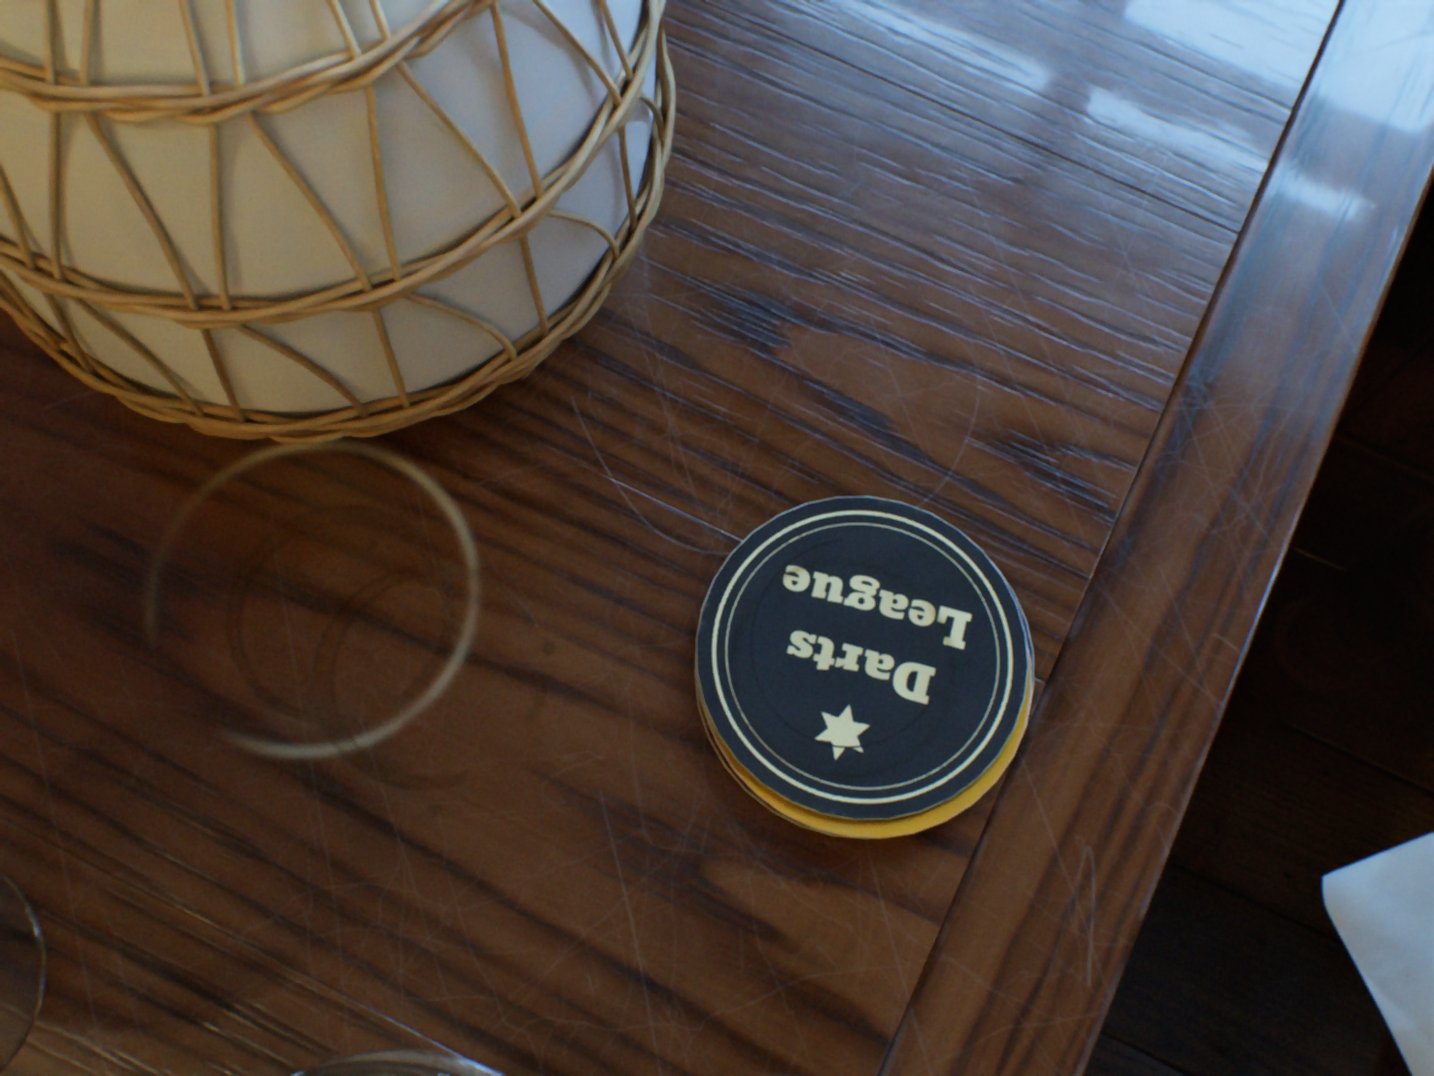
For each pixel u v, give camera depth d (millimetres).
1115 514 466
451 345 389
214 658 443
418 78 317
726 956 423
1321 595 907
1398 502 1242
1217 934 1161
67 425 463
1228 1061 1134
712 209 492
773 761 431
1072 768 443
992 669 441
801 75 509
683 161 497
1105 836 437
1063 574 460
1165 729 447
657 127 423
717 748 438
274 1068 411
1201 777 1196
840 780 430
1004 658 442
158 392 406
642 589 454
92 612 446
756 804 436
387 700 441
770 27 514
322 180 322
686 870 430
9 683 439
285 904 423
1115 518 466
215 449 462
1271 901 1170
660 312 481
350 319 360
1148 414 477
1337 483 1258
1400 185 504
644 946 424
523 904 426
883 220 494
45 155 317
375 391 397
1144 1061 1132
